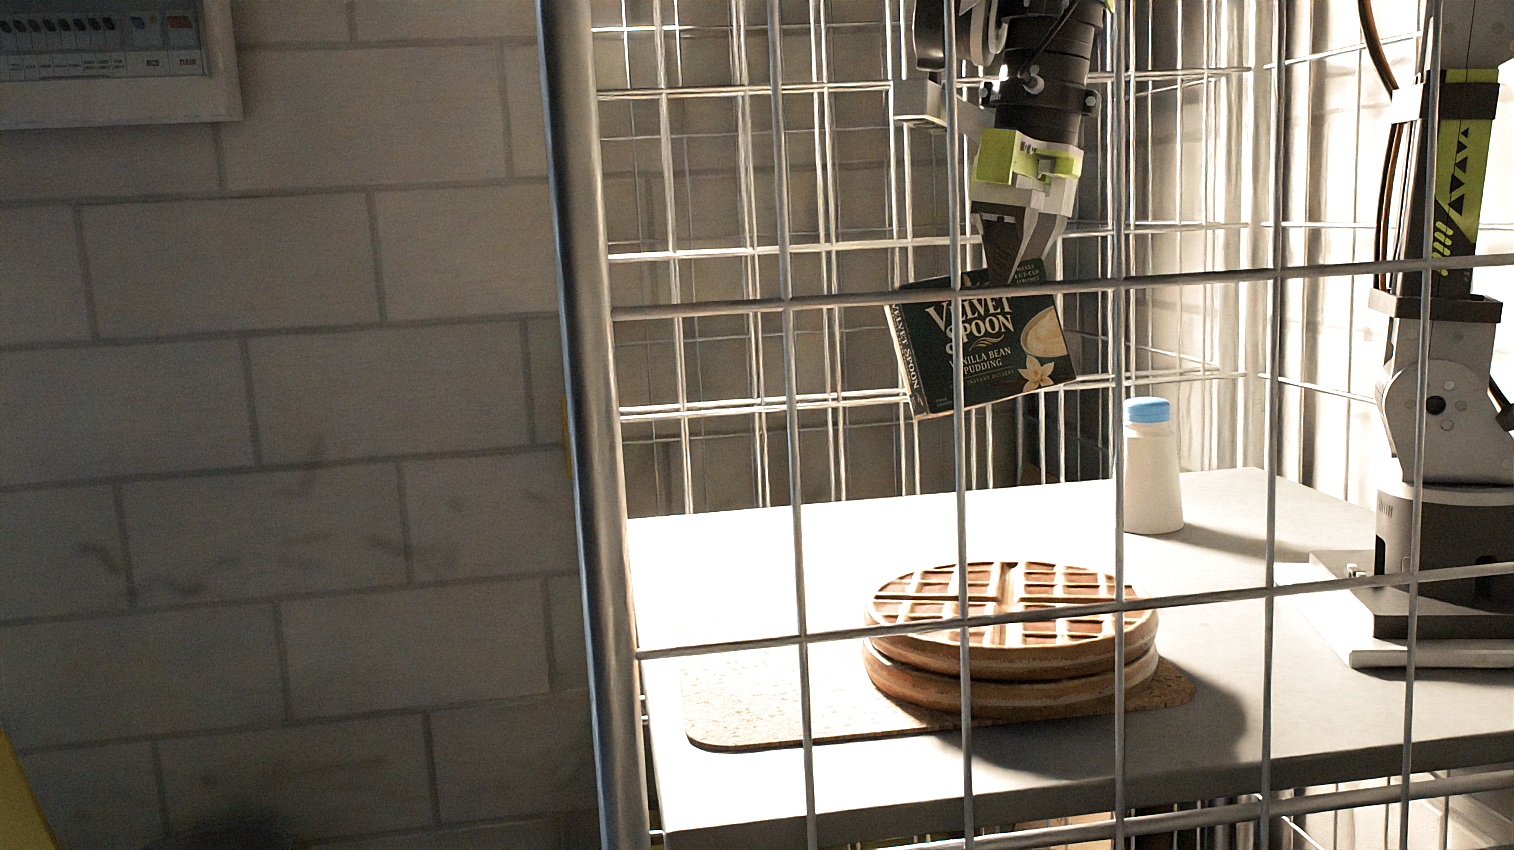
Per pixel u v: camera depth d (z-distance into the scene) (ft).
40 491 5.942
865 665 2.452
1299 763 2.059
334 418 6.094
